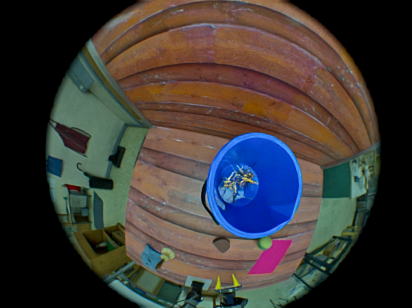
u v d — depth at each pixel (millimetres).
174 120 452
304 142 322
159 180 461
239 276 264
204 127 459
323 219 837
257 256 316
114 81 190
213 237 372
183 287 548
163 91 273
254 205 359
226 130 438
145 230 366
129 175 1199
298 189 194
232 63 156
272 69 137
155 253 311
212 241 364
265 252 320
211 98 278
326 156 326
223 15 52
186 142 524
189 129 512
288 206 201
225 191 426
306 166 469
